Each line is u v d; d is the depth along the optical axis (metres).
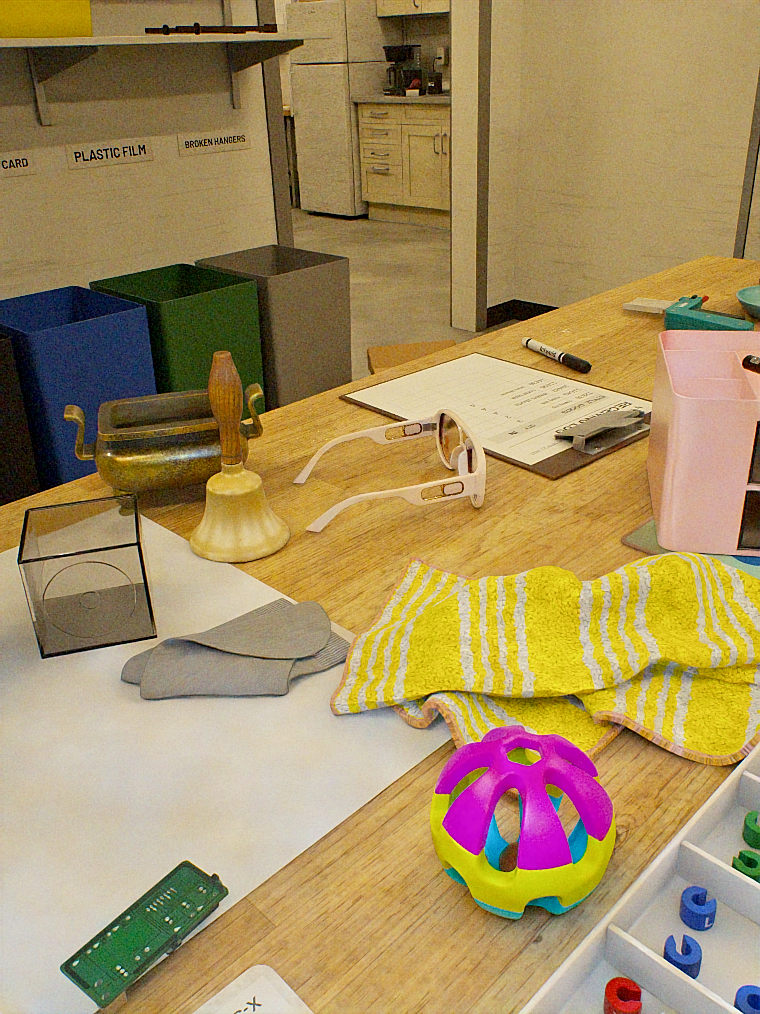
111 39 2.379
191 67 2.991
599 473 0.846
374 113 6.887
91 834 0.475
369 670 0.566
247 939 0.417
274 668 0.571
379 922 0.422
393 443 0.928
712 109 3.590
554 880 0.381
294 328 3.029
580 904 0.427
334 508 0.751
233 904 0.433
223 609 0.661
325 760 0.517
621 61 3.782
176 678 0.566
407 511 0.791
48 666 0.608
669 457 0.681
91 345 2.527
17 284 2.794
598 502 0.793
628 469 0.852
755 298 1.335
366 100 6.908
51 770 0.519
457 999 0.387
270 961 0.407
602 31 3.796
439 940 0.413
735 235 3.692
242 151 3.218
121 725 0.551
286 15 7.101
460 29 3.924
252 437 0.828
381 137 6.990
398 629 0.588
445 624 0.557
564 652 0.552
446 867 0.412
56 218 2.820
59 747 0.536
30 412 2.575
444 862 0.409
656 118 3.758
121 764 0.521
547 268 4.381
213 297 2.763
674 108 3.693
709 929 0.410
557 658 0.547
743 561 0.692
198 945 0.415
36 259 2.813
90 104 2.793
